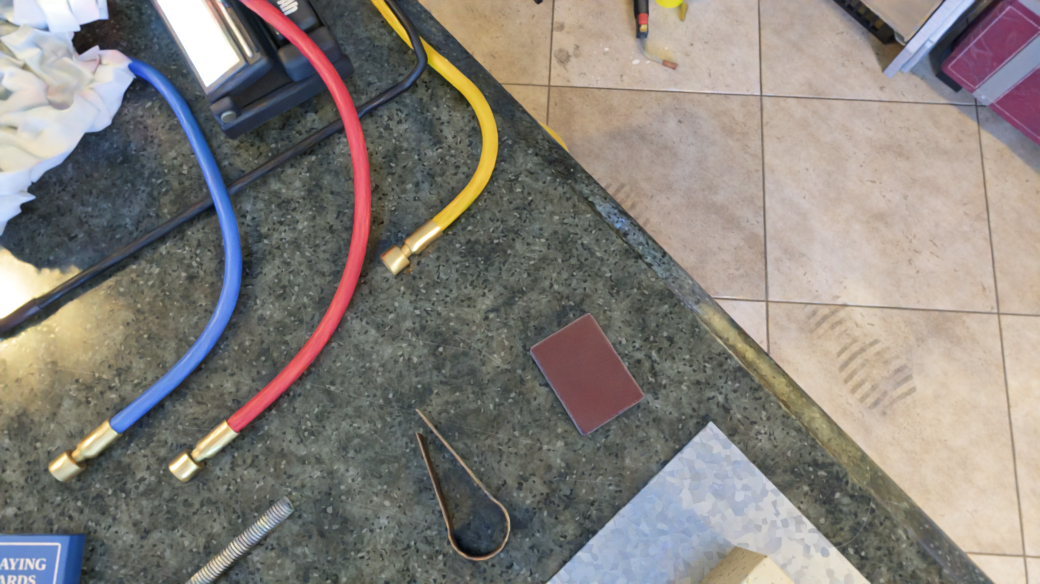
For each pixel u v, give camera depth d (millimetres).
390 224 533
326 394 503
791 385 515
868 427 1386
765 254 1475
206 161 527
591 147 1535
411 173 543
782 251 1474
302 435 497
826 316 1440
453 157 546
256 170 536
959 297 1446
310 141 542
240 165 546
